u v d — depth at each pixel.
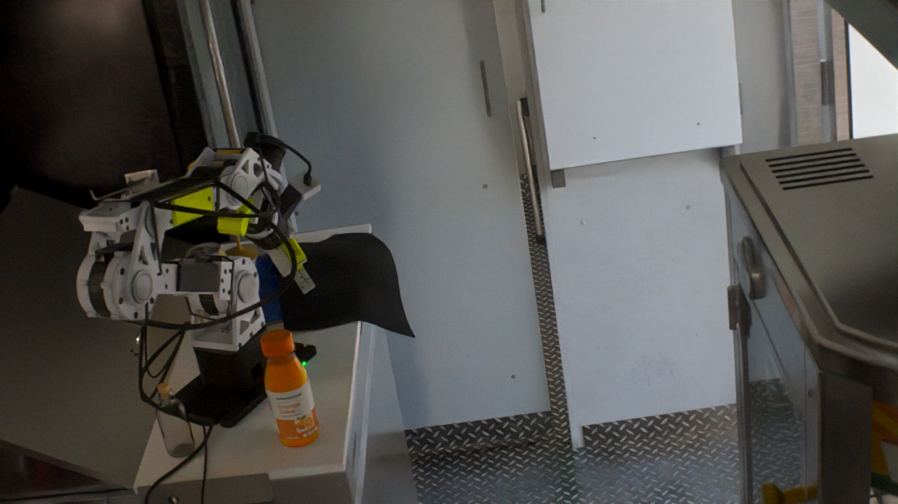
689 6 2.723
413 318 3.243
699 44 2.758
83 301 1.578
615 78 2.793
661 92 2.805
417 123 3.030
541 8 2.698
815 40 2.678
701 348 3.208
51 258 2.081
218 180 1.703
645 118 2.830
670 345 3.204
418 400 3.342
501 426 3.372
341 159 3.068
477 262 3.177
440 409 3.353
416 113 3.020
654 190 3.032
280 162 1.868
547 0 2.722
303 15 2.923
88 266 1.574
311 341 1.934
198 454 1.698
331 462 1.636
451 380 3.316
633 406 3.279
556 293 3.142
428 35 2.941
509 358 3.288
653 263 3.111
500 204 3.113
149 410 1.818
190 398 1.812
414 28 2.935
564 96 2.811
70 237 2.162
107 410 1.782
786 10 2.709
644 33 2.750
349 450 1.684
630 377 3.243
